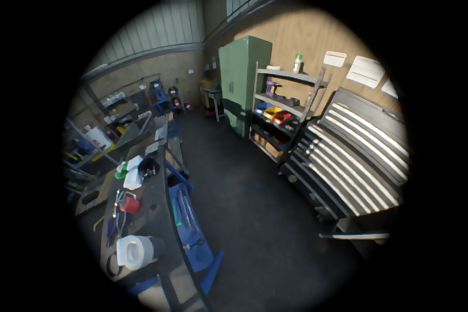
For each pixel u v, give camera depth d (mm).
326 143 592
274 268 615
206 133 2240
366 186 337
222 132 2243
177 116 3173
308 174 849
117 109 1849
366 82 287
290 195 1201
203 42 1888
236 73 1139
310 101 642
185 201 980
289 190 1254
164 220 339
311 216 956
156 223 323
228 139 2055
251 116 1630
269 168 1534
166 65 1977
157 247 222
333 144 521
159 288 134
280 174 1340
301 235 820
